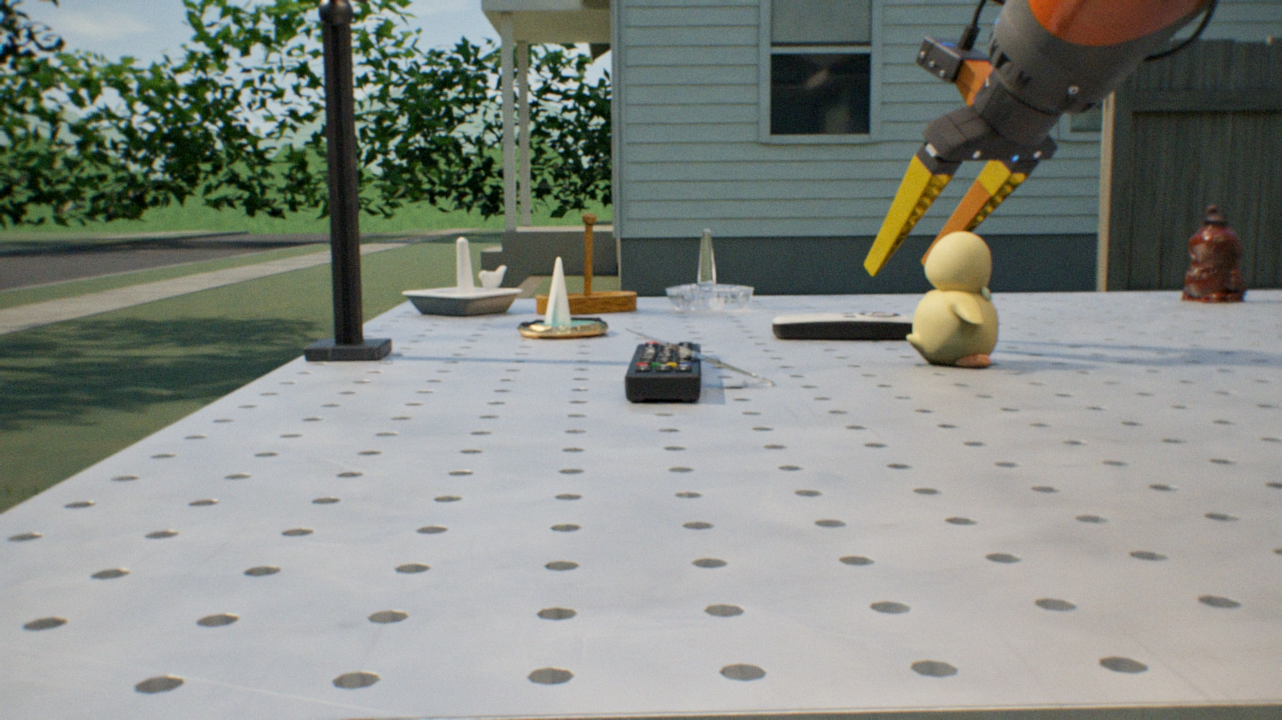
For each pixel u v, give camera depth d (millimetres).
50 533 476
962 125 937
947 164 948
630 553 442
